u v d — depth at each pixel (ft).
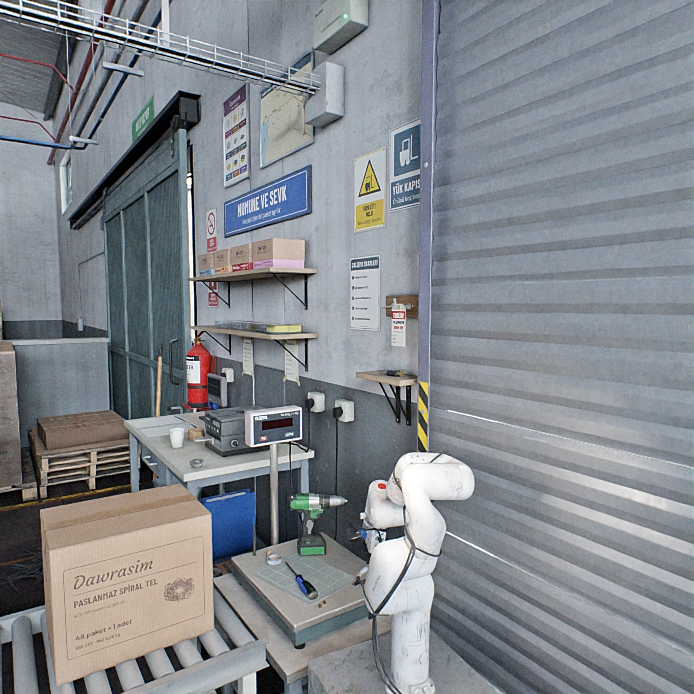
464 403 5.341
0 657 4.614
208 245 11.831
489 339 5.057
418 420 5.753
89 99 24.107
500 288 4.903
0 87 33.283
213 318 11.815
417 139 5.938
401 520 4.905
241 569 6.066
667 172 3.674
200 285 12.446
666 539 3.752
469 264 5.241
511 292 4.789
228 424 7.754
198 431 8.748
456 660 4.680
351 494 7.451
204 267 10.220
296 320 8.559
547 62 4.453
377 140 6.562
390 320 6.522
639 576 3.911
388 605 4.007
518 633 4.842
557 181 4.389
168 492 5.343
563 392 4.397
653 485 3.795
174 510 4.879
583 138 4.172
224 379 9.903
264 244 7.924
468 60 5.153
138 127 16.670
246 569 6.052
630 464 3.928
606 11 4.003
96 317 25.495
